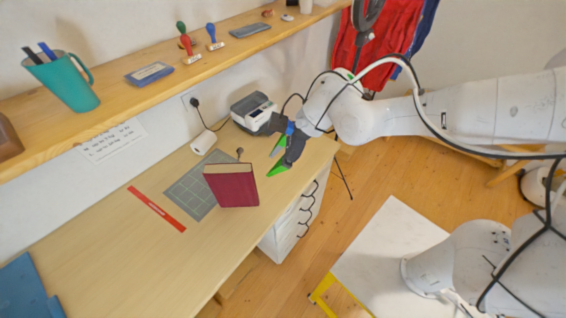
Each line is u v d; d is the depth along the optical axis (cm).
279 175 86.9
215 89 99.2
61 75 40.1
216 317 127.4
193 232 72.3
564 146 164.2
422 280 56.9
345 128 35.4
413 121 38.0
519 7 137.5
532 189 165.1
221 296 134.3
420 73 196.6
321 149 95.7
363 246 69.0
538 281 28.4
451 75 182.5
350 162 202.2
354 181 188.1
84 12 54.7
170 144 94.6
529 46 144.8
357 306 129.3
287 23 80.1
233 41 70.3
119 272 64.8
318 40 147.6
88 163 72.6
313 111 41.1
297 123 42.8
